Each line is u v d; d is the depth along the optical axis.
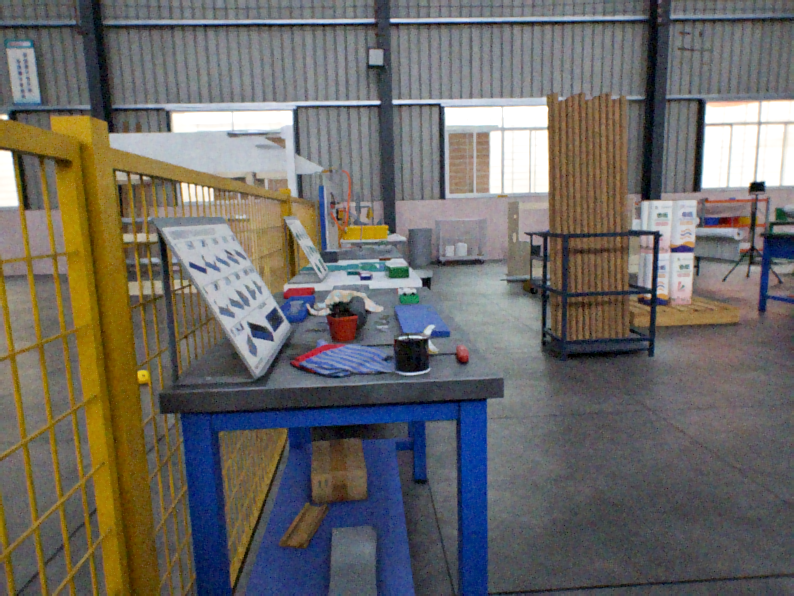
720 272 8.655
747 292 6.612
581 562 1.647
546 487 2.097
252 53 11.478
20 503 2.096
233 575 1.408
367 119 11.823
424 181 12.102
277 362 1.064
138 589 0.818
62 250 11.712
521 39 11.781
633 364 3.710
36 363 4.200
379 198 12.102
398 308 1.569
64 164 0.689
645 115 11.981
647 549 1.701
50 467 2.397
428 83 11.781
